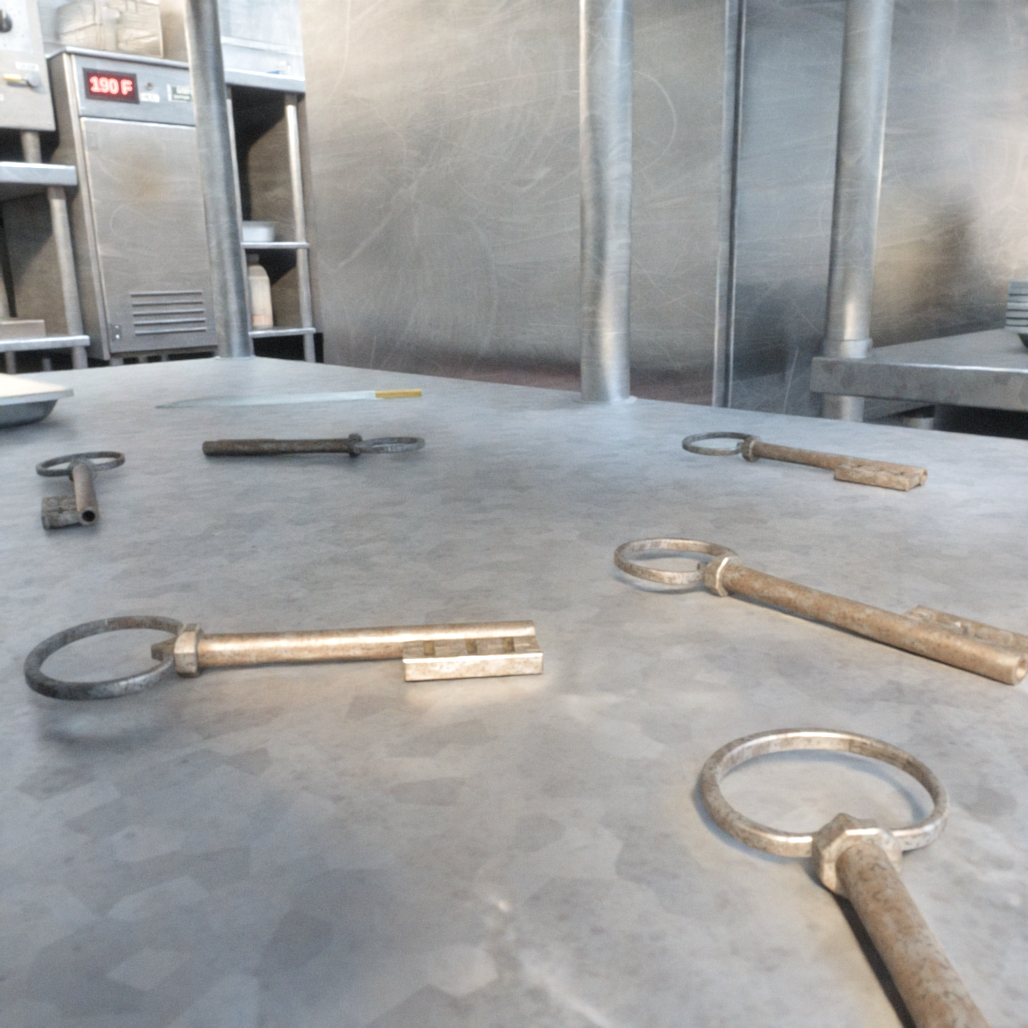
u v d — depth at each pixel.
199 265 2.668
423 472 0.531
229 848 0.188
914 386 0.849
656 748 0.223
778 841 0.173
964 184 1.211
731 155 0.876
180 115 2.559
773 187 0.921
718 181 0.875
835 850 0.166
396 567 0.363
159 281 2.599
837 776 0.210
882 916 0.150
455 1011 0.146
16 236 2.873
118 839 0.192
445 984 0.151
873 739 0.203
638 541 0.354
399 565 0.366
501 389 0.884
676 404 0.767
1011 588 0.326
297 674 0.269
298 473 0.536
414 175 1.189
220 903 0.172
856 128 0.852
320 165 1.334
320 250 1.376
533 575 0.350
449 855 0.184
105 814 0.201
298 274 2.927
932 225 1.169
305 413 0.761
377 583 0.345
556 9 0.974
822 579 0.339
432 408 0.773
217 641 0.266
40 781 0.215
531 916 0.167
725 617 0.305
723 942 0.159
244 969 0.155
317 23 1.275
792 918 0.165
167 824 0.197
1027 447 0.565
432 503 0.461
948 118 1.148
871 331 1.109
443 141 1.138
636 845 0.186
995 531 0.394
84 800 0.206
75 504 0.448
